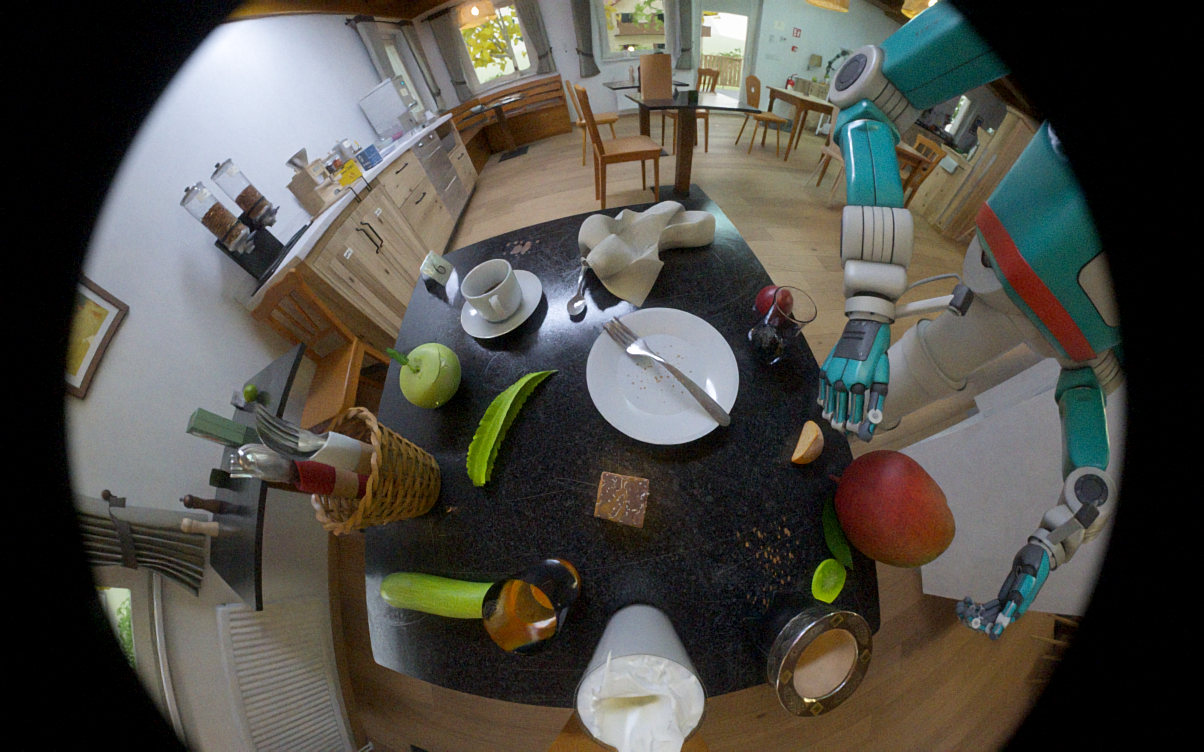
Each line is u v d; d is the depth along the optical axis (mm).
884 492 146
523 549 260
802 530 220
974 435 371
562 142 2632
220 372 524
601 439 294
